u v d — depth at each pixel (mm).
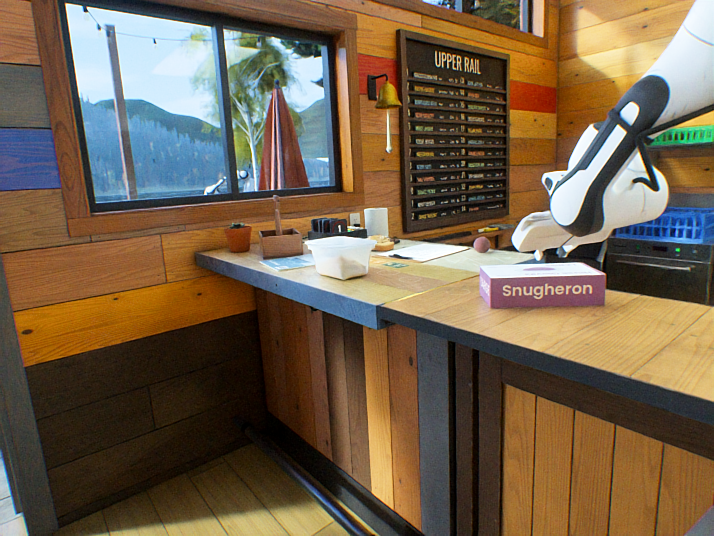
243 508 1836
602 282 940
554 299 956
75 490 1791
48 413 1700
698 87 520
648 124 556
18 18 1510
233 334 2162
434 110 2871
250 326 2216
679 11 3091
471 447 1248
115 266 1796
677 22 3111
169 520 1788
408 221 2791
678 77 528
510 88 3405
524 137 3599
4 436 1787
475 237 3058
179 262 1959
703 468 825
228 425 2199
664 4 3152
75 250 1700
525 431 1125
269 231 1942
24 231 1590
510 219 3599
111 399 1841
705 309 889
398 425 1476
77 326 1732
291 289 1342
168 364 1976
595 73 3585
